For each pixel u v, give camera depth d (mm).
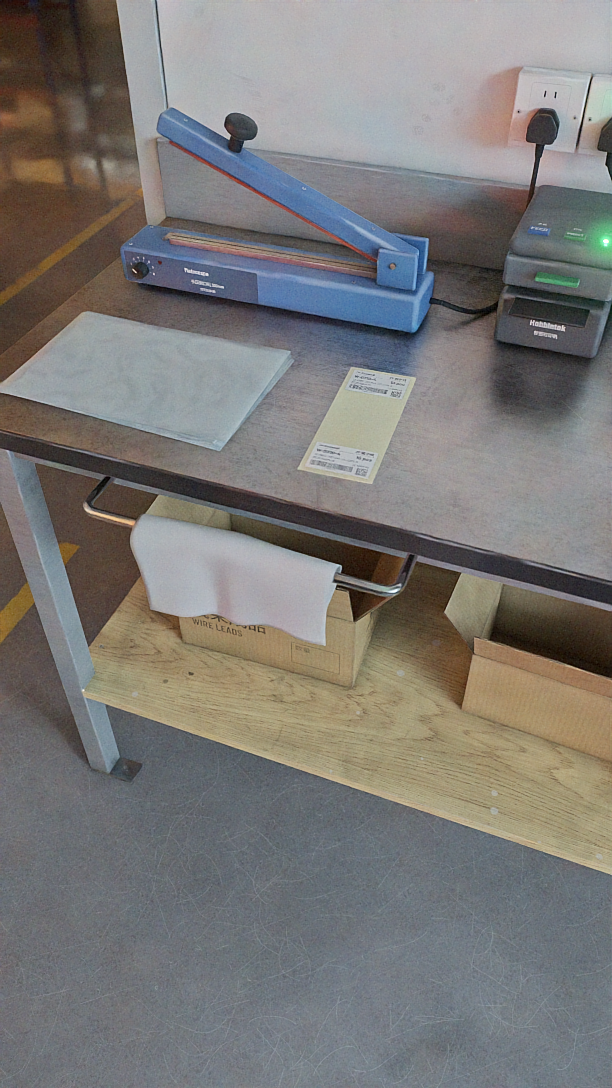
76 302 1171
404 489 879
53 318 1139
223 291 1151
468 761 1263
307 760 1266
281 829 1463
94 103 4330
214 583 922
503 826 1188
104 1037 1231
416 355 1067
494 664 1225
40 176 3622
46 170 3671
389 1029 1237
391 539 847
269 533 1500
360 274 1095
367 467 902
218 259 1135
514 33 1052
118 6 1203
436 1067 1201
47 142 3922
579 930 1337
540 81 1039
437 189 1187
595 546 816
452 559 834
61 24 5505
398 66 1125
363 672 1384
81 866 1417
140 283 1200
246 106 1234
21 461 1058
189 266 1145
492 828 1187
